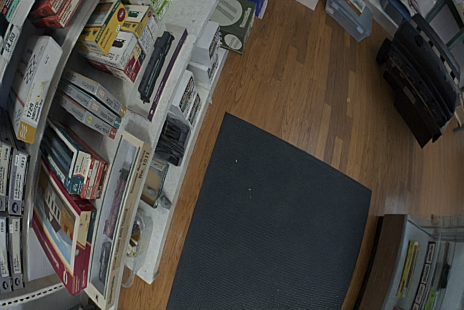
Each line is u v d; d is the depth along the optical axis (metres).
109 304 0.346
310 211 0.844
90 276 0.338
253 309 0.768
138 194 0.433
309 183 0.864
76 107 0.318
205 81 0.785
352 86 0.960
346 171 0.878
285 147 0.892
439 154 0.891
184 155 0.763
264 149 0.891
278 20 1.028
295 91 0.947
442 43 0.422
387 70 0.857
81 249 0.337
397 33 0.577
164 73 0.443
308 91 0.948
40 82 0.188
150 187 0.739
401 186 0.857
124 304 0.757
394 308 0.482
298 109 0.930
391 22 0.955
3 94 0.150
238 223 0.838
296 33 1.013
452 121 0.960
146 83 0.424
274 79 0.957
